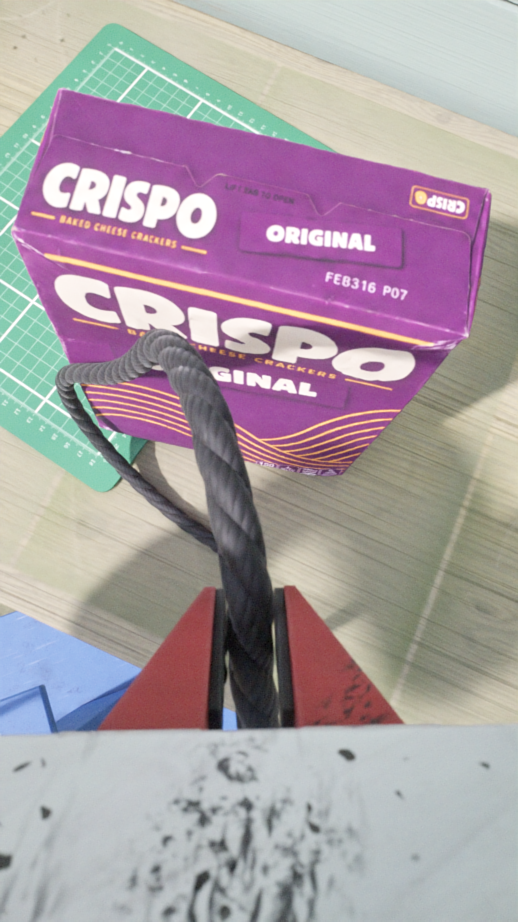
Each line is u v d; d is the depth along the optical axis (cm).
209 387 13.6
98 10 50.7
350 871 5.5
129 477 40.3
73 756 6.6
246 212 22.5
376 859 5.6
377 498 42.2
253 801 6.1
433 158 48.7
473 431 43.6
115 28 50.0
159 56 49.6
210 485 12.6
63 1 50.8
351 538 41.5
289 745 6.7
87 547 40.6
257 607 12.2
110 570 40.3
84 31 50.2
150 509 41.4
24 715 43.9
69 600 39.8
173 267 21.9
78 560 40.4
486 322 45.7
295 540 41.3
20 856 5.6
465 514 42.2
